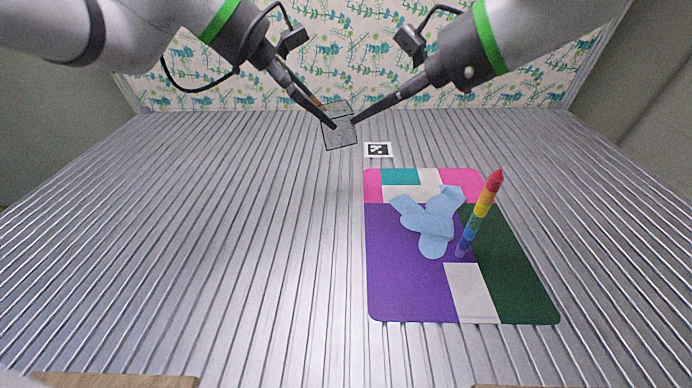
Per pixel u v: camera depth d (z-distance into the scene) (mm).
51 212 712
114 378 408
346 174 802
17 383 134
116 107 1354
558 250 586
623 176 768
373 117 1079
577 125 987
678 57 1053
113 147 956
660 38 1013
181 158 891
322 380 414
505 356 442
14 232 661
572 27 288
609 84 1139
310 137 972
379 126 1021
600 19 282
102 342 465
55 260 596
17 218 698
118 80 1063
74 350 455
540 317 473
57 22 277
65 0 280
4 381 127
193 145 952
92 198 750
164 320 489
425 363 428
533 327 473
